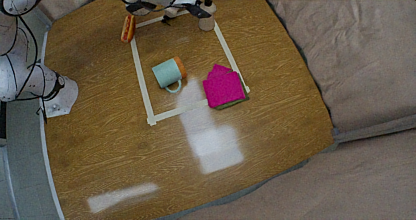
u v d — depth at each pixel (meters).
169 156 0.623
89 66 0.693
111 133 0.631
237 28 0.766
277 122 0.670
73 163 0.592
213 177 0.613
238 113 0.671
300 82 0.717
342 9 0.450
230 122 0.662
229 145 0.642
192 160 0.624
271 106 0.684
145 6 0.459
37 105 1.334
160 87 0.682
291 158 0.639
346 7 0.429
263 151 0.642
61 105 0.590
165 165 0.615
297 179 0.481
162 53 0.718
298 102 0.694
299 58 0.747
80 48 0.714
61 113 0.626
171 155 0.624
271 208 0.391
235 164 0.627
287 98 0.696
